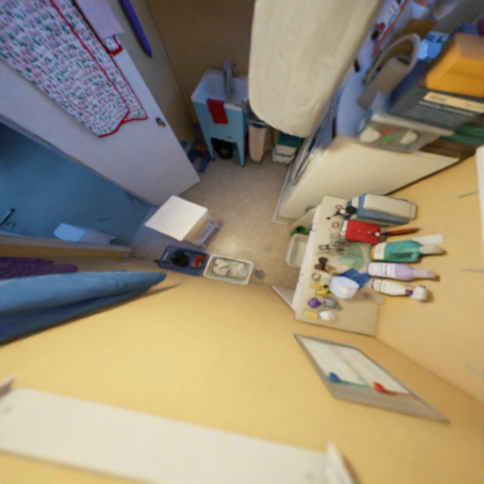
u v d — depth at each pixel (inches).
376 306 31.30
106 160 40.77
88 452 6.69
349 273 32.58
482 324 18.22
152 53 46.30
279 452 8.12
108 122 33.30
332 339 24.84
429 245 26.47
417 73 16.63
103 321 16.80
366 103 25.71
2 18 19.06
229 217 72.27
